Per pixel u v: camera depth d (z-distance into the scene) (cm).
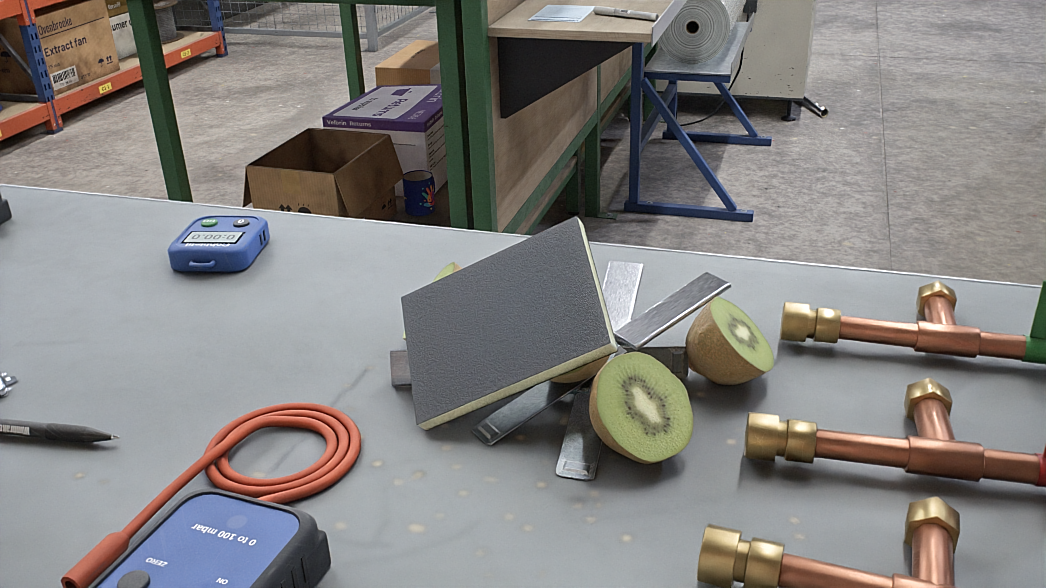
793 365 59.9
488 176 200.4
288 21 577.5
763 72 375.9
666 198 318.4
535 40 193.5
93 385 60.5
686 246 285.7
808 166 339.8
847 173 332.7
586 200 304.5
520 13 199.1
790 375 58.9
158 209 85.6
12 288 72.8
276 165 248.0
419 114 268.2
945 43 482.2
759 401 56.6
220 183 343.9
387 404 57.6
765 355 57.6
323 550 44.7
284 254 76.5
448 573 45.1
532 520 48.2
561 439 54.0
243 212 84.3
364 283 71.6
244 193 240.2
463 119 199.7
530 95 199.0
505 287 56.2
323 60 492.9
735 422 54.8
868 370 59.1
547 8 201.9
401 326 65.8
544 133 237.6
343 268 73.9
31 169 363.3
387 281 71.8
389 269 73.5
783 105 402.2
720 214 300.9
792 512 48.0
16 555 47.1
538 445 53.5
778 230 293.5
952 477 48.9
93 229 82.1
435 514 48.8
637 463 51.9
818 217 301.0
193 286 72.1
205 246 73.7
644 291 69.0
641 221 302.7
